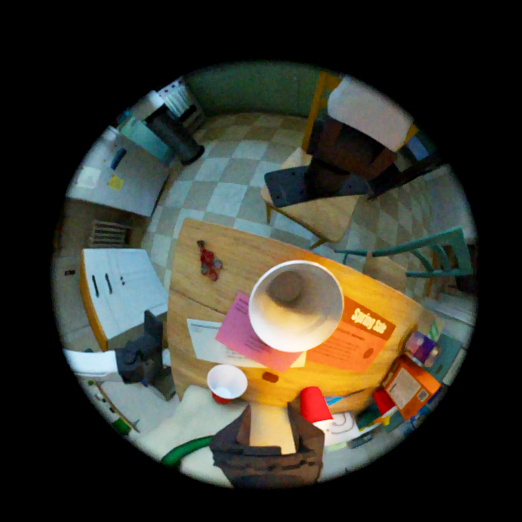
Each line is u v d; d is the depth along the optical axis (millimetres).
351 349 208
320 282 120
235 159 875
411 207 743
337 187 152
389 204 792
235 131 825
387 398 159
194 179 921
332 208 459
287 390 232
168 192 952
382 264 461
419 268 812
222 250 208
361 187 165
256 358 219
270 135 814
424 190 636
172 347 244
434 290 790
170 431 82
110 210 662
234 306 212
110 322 382
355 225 864
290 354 213
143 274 877
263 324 115
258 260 205
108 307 413
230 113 770
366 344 204
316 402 172
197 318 226
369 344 203
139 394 589
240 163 877
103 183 254
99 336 307
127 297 614
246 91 388
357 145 54
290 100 478
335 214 460
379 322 197
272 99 501
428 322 180
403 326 193
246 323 213
